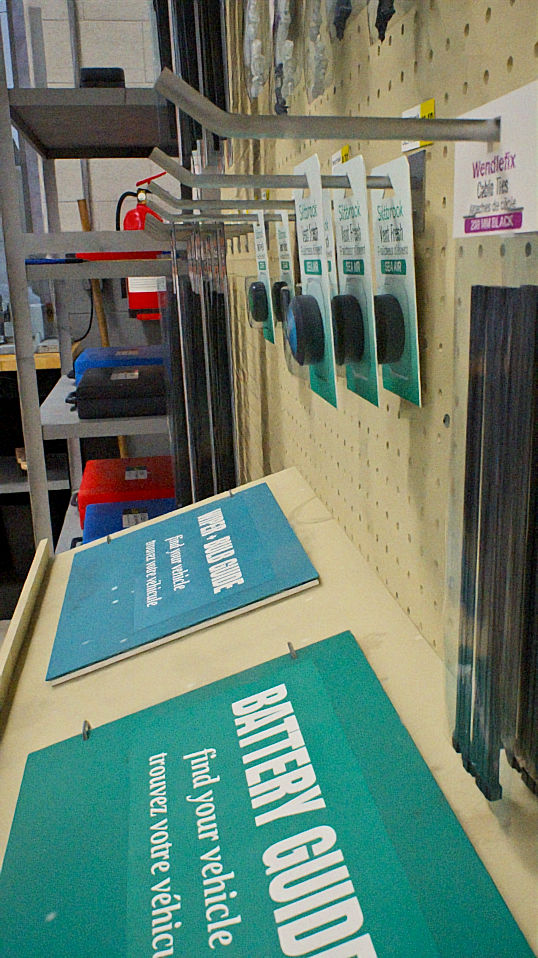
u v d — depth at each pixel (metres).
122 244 1.638
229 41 1.307
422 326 0.484
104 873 0.396
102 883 0.390
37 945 0.367
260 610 0.630
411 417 0.516
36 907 0.390
